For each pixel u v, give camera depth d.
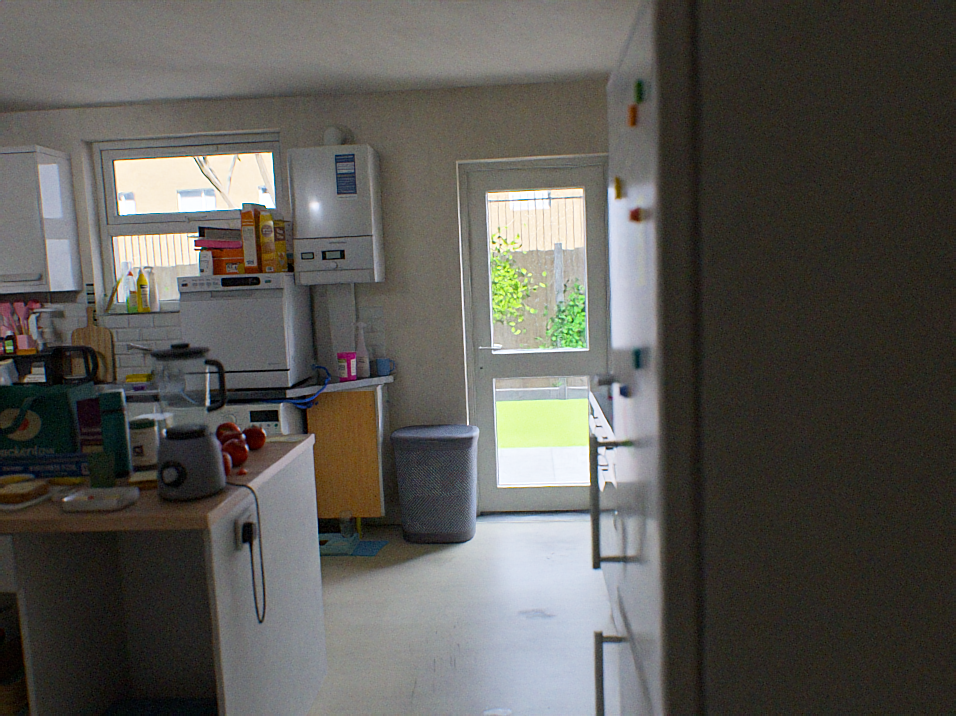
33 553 1.967
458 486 4.161
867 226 1.061
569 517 4.571
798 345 1.085
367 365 4.328
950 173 1.046
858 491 1.103
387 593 3.580
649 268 1.144
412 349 4.469
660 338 1.097
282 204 4.541
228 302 3.947
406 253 4.408
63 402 2.373
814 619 1.128
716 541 1.123
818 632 1.130
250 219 3.921
